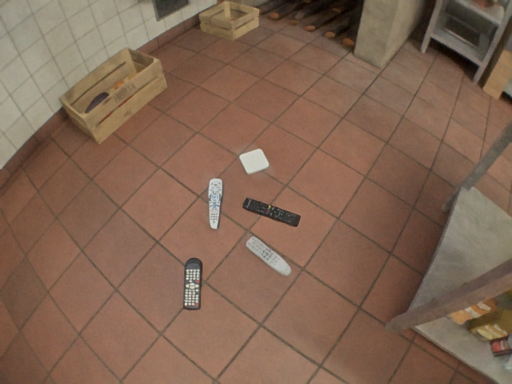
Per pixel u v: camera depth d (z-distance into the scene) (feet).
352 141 4.475
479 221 3.104
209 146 4.444
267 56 5.515
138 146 4.490
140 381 2.950
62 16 3.492
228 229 3.830
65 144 4.607
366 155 4.354
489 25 5.422
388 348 3.104
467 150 4.460
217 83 5.129
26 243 3.730
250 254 3.678
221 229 3.831
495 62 4.722
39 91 4.021
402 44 5.972
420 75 5.404
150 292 3.455
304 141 4.470
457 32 5.414
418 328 2.588
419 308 2.467
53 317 3.243
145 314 3.328
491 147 2.684
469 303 1.722
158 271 3.578
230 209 3.959
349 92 5.012
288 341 3.197
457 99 5.103
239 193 4.066
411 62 5.610
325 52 5.613
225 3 6.008
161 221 3.891
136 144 4.511
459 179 4.170
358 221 3.859
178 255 3.674
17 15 2.752
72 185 4.192
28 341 3.048
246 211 3.943
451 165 4.295
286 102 4.865
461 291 1.802
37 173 4.340
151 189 4.119
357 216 3.892
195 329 3.263
